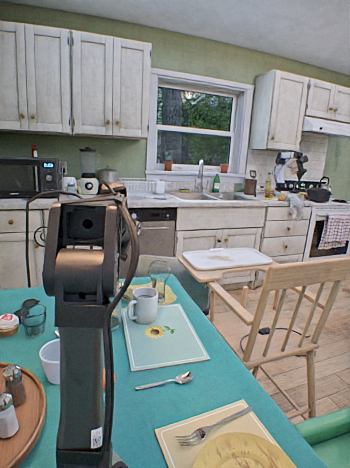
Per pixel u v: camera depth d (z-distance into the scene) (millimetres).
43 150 2399
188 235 2408
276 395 1553
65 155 2472
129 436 530
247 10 2016
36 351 746
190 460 486
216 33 2470
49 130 2086
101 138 2535
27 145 2346
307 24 2134
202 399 628
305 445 512
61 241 366
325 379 1679
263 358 988
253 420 573
